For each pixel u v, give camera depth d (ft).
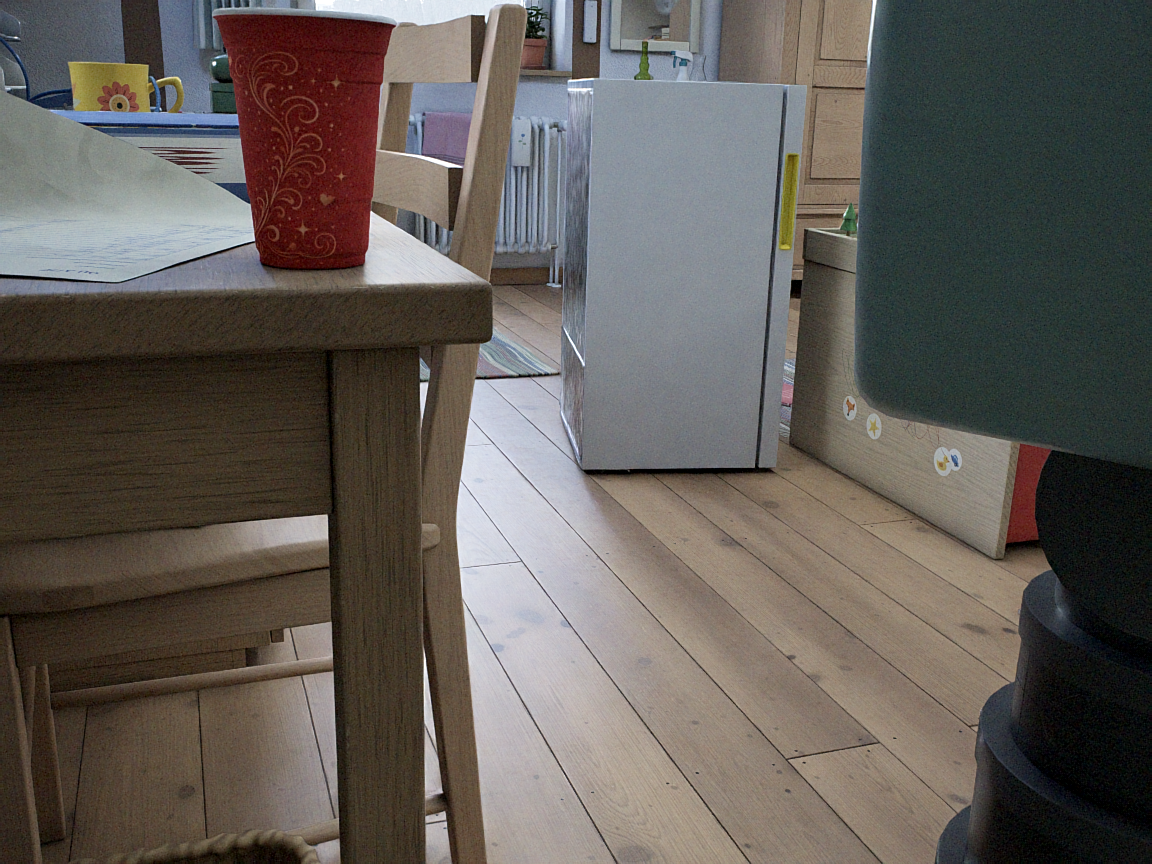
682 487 8.296
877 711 5.309
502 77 3.010
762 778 4.755
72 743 4.865
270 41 1.578
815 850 4.306
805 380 9.138
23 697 3.696
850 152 16.030
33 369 1.545
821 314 8.842
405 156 3.646
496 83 3.008
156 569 2.925
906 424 7.896
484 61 3.032
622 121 7.782
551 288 16.725
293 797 4.538
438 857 4.208
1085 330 1.007
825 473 8.705
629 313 8.170
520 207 16.511
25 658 2.900
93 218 2.259
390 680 1.821
